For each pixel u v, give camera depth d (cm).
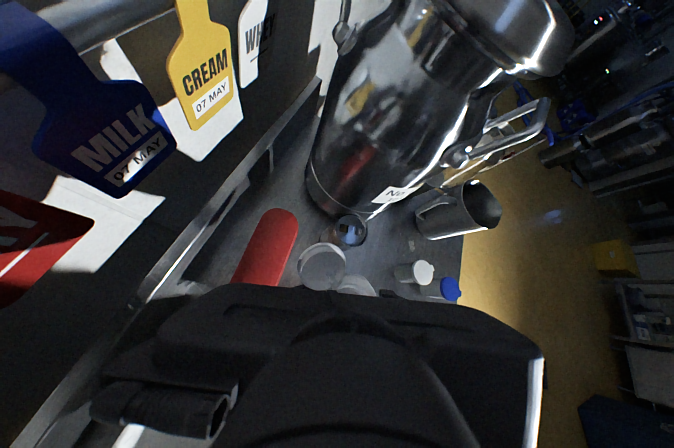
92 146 11.2
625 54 384.3
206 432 5.7
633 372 196.9
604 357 209.8
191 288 30.9
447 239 54.9
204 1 12.4
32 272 11.8
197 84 15.9
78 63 8.6
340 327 8.0
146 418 5.9
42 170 13.4
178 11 11.3
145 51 15.6
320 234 41.7
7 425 19.3
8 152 11.5
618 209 382.8
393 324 10.9
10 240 9.8
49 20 7.6
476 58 14.4
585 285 241.8
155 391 6.5
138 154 14.5
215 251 33.7
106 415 5.8
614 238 326.8
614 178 331.7
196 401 6.2
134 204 21.9
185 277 27.6
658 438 128.9
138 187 21.3
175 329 8.1
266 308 11.1
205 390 6.9
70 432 19.2
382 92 18.1
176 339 7.7
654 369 186.3
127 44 14.3
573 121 390.9
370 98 19.0
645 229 366.1
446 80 16.3
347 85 20.3
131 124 12.7
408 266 47.2
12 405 18.9
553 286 215.1
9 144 11.3
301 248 39.3
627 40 381.7
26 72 7.3
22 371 18.4
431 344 7.7
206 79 16.5
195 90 16.2
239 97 30.1
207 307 10.2
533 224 240.5
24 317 16.5
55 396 17.0
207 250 30.3
